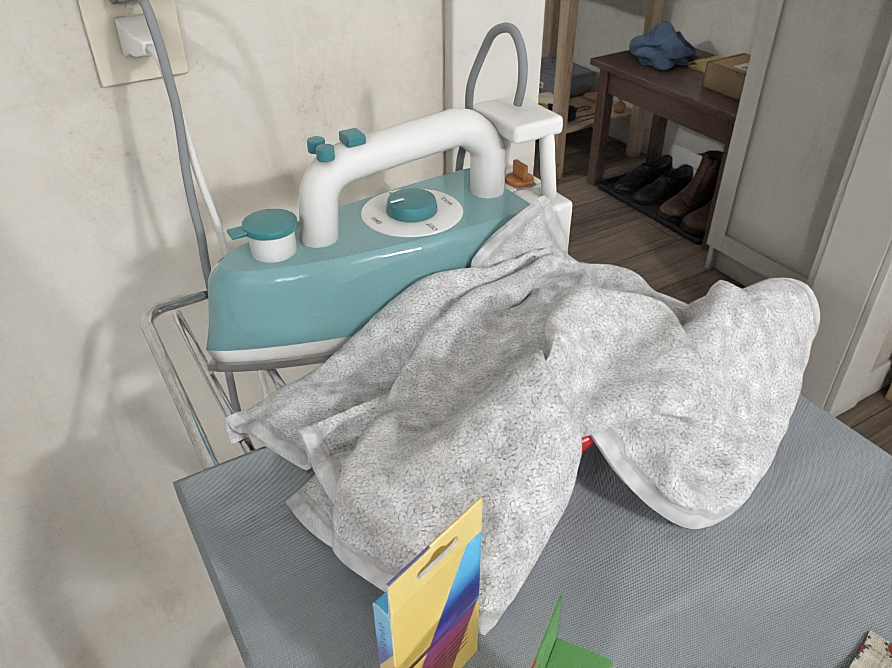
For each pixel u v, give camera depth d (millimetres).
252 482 436
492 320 506
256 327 508
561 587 378
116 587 886
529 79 790
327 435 438
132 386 755
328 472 399
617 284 551
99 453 776
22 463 736
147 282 705
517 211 554
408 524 355
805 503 420
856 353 1620
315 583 381
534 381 366
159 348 546
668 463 391
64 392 720
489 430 363
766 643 353
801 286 469
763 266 2072
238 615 367
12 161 593
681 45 2365
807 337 463
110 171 635
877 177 1443
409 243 519
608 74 2500
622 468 402
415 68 734
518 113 549
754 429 427
